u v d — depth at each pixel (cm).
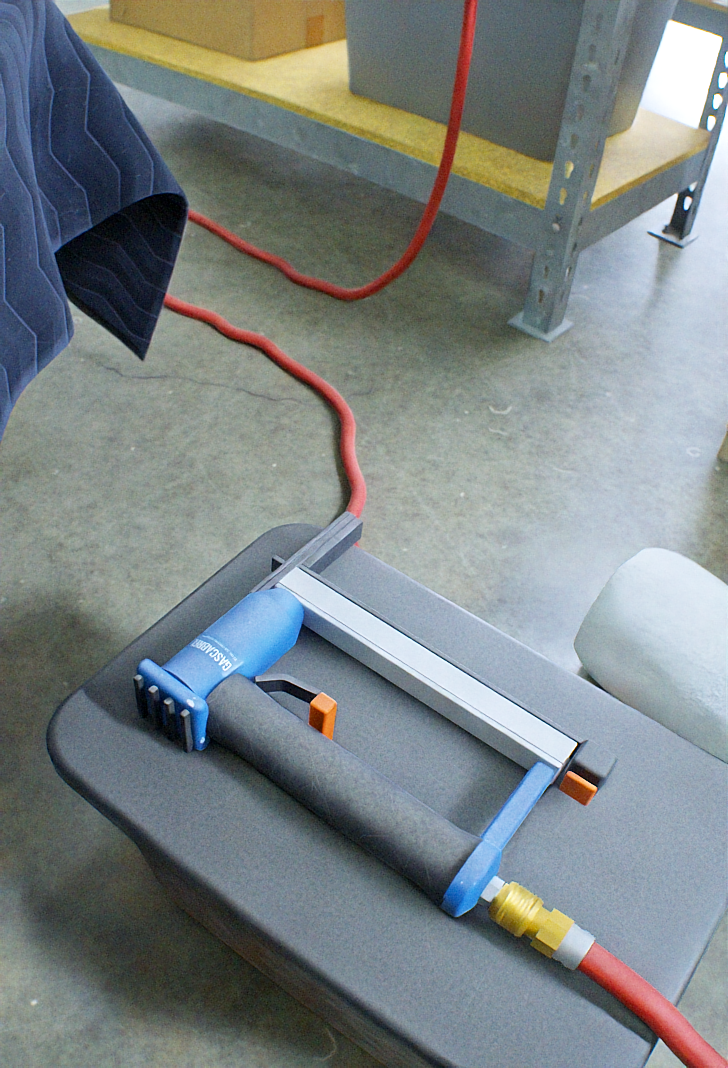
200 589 59.4
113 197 85.7
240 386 113.4
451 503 101.4
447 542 97.1
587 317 131.7
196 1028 60.9
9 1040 58.7
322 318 125.7
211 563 92.5
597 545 98.5
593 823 49.5
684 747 53.4
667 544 99.5
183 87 147.4
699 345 129.2
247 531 96.0
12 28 63.9
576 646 79.9
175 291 128.2
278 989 63.5
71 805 72.5
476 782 50.9
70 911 66.2
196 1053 59.6
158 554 92.8
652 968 43.7
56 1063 58.0
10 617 85.5
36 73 75.2
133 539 94.0
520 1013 41.8
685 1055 40.0
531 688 55.8
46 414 107.1
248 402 111.3
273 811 48.7
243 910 44.7
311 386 113.7
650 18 120.2
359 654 54.6
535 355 123.3
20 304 69.9
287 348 120.0
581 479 106.0
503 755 52.3
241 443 105.8
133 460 102.4
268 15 143.2
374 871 46.7
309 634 57.5
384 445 107.4
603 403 116.9
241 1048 60.2
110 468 101.2
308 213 148.2
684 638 72.3
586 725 54.1
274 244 139.9
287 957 43.8
